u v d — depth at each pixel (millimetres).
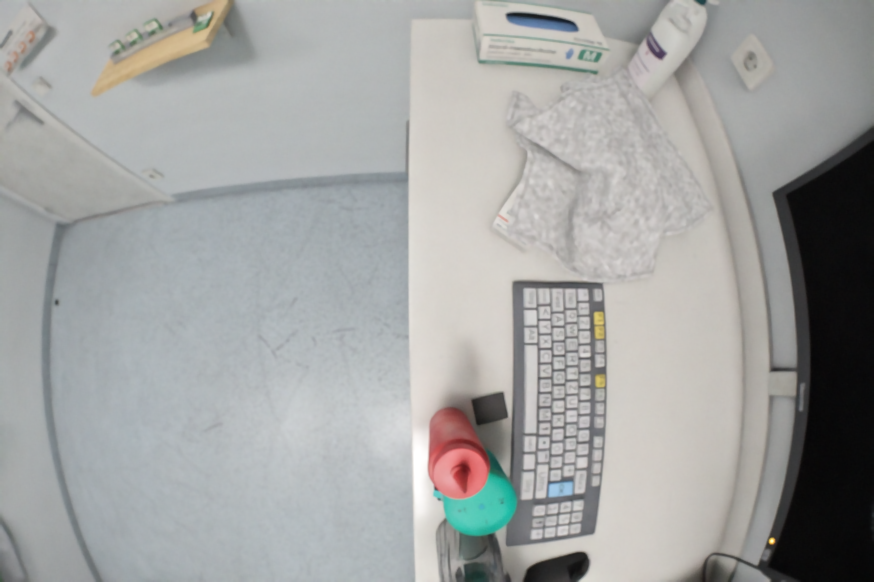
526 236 389
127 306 1330
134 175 1112
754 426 364
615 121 427
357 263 1373
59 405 1196
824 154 220
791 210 256
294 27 618
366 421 1250
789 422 295
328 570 1109
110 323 1311
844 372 158
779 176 331
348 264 1372
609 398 411
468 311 434
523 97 478
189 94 760
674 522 366
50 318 1303
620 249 427
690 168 477
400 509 1178
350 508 1176
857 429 110
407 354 1303
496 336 428
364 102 926
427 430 405
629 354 422
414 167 474
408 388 1277
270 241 1392
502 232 434
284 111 927
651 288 440
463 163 476
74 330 1296
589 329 417
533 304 418
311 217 1413
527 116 454
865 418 101
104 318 1315
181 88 726
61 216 1298
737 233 436
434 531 377
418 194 466
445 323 431
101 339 1292
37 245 1178
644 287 441
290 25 610
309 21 608
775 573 139
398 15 619
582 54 474
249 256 1379
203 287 1351
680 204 414
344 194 1433
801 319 245
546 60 499
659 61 401
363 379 1283
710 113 454
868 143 93
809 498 153
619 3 523
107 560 979
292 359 1295
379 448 1229
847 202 155
